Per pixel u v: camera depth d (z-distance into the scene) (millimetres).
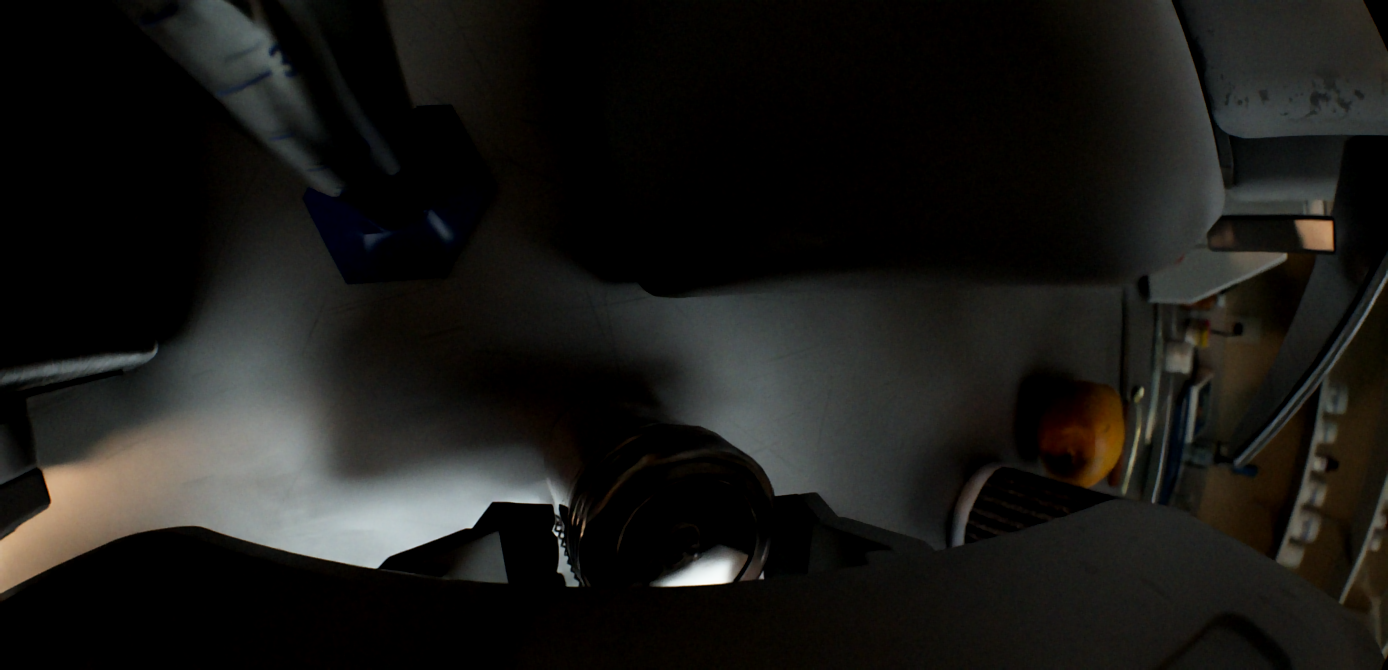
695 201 73
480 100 110
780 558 91
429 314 111
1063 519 61
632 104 86
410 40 99
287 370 95
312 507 99
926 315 190
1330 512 355
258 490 91
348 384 103
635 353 137
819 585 54
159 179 68
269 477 93
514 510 95
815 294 162
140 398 70
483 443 120
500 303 119
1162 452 601
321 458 100
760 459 159
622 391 136
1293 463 521
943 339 197
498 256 118
